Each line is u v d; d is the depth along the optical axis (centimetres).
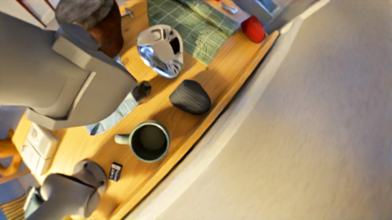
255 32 34.8
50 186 17.5
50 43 6.7
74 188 19.7
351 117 5.9
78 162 29.6
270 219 7.1
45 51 6.3
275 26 107.7
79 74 9.2
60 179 19.9
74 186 20.1
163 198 20.8
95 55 9.2
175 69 32.5
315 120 9.6
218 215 11.5
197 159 22.3
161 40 33.9
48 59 6.5
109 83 12.4
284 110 15.1
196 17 37.6
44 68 6.5
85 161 29.8
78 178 23.4
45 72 6.6
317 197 5.3
